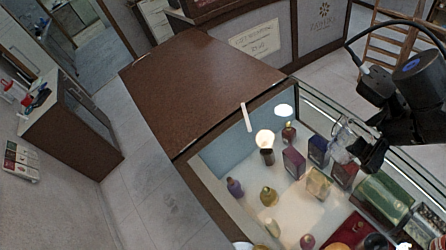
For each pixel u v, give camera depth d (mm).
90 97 2141
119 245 1299
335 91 1909
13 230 529
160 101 720
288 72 1981
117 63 2479
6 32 795
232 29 1207
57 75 1072
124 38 2004
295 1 1332
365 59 1690
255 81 734
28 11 1952
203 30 1055
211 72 775
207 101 700
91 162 1388
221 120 660
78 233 953
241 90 715
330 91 1909
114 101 2048
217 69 782
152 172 1590
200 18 968
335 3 1628
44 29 1881
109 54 2684
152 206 1465
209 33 1114
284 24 1472
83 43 3241
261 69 765
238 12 1120
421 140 247
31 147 878
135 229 1390
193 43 905
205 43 893
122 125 1852
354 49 2248
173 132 647
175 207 1459
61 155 1126
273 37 1506
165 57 869
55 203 887
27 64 980
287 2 1314
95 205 1316
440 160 1593
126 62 2448
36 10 2053
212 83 743
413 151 1627
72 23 3443
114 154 1544
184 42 921
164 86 760
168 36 2073
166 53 887
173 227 1398
